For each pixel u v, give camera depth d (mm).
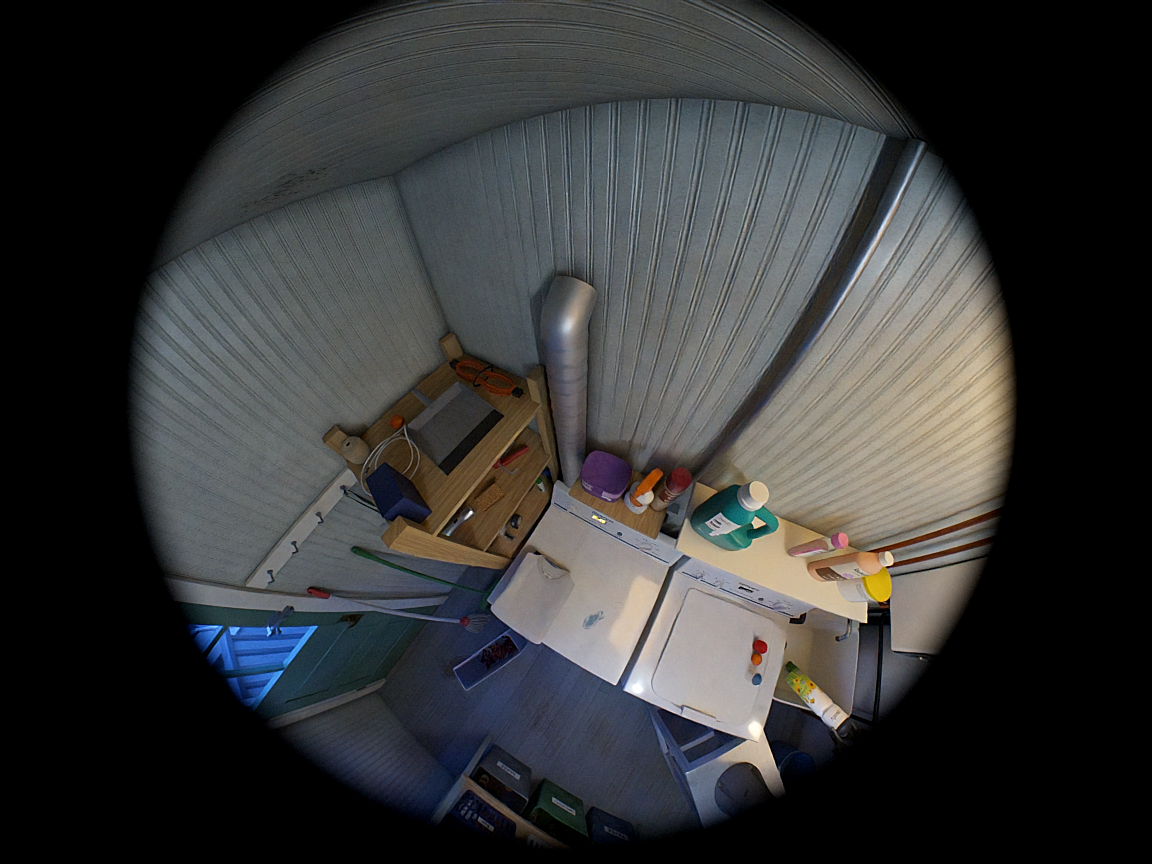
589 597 870
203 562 224
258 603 343
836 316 225
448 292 684
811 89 75
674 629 743
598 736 844
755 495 382
